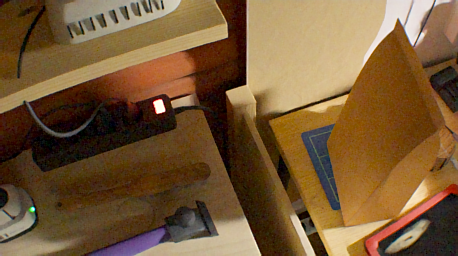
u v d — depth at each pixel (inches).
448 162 30.77
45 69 14.97
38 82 14.60
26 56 15.45
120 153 27.20
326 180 30.14
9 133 26.14
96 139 25.87
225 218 24.59
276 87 31.25
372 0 26.82
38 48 15.67
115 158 26.98
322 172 30.52
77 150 25.80
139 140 27.61
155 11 15.73
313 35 27.74
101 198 23.76
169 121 27.17
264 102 32.33
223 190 25.64
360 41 30.36
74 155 26.10
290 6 24.60
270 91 31.39
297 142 32.15
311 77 31.92
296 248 25.40
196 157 26.98
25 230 23.27
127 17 15.31
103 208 24.94
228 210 24.88
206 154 27.10
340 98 34.51
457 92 33.86
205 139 27.74
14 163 26.72
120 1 14.67
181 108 28.18
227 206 25.03
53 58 15.28
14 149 27.62
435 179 29.97
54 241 23.56
